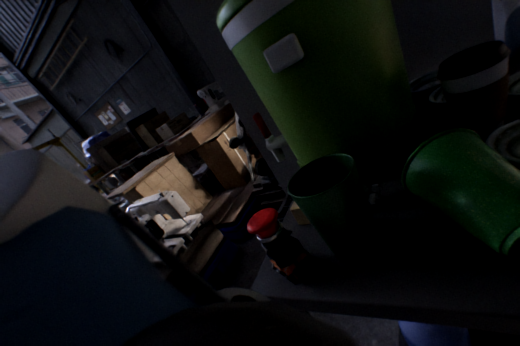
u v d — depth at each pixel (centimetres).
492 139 28.6
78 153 885.4
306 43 27.2
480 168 20.3
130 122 369.7
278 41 26.7
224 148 214.3
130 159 420.1
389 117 32.0
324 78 29.0
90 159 495.8
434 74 53.5
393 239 26.9
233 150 222.7
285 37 26.1
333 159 28.0
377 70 29.3
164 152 531.2
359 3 26.2
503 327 18.1
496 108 29.9
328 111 31.1
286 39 26.0
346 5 25.9
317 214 24.4
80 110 731.1
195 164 247.4
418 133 35.9
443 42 56.9
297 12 25.8
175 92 563.3
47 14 550.4
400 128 33.2
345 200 23.3
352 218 24.4
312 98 30.6
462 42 55.8
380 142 32.9
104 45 557.1
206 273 155.2
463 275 20.6
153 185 205.5
